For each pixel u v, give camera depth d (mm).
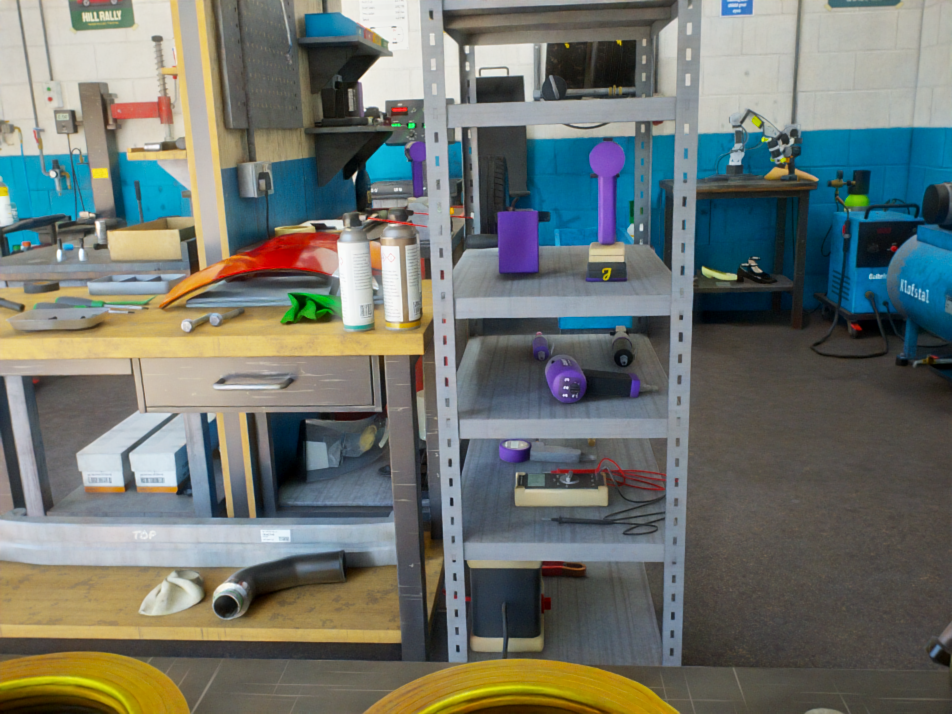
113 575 2094
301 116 2791
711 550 2544
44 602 1981
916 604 2229
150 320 1760
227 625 1863
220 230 2185
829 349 4700
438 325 1525
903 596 2268
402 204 4957
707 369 4397
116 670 421
